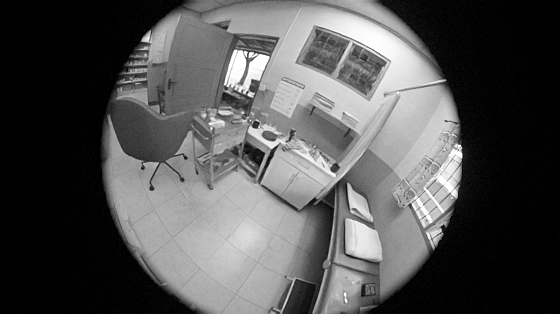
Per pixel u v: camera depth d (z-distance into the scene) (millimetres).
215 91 1887
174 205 875
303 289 585
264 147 1355
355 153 996
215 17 1211
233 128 1026
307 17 857
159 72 1531
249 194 1492
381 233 783
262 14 1001
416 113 784
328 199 1784
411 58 550
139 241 377
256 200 1463
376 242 625
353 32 756
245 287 584
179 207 895
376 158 1234
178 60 931
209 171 1207
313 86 1265
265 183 1600
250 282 641
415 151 860
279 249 1033
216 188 1328
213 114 993
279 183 1482
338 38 887
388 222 792
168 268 395
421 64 503
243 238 995
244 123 1205
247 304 446
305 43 1068
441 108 504
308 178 1273
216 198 1223
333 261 528
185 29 669
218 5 991
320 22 842
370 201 1295
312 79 1233
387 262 480
